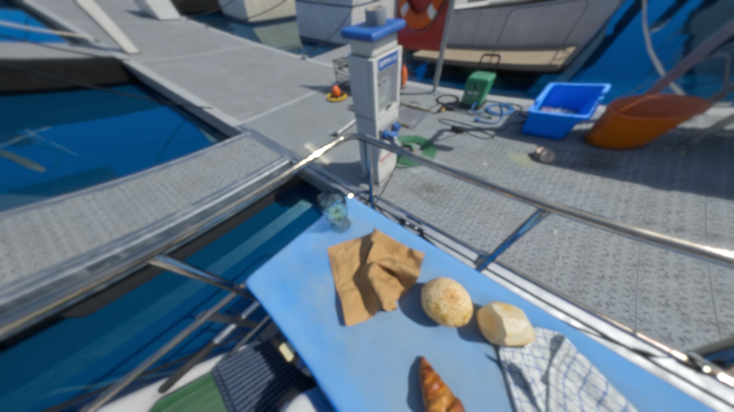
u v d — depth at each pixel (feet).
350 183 5.575
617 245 3.969
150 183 6.032
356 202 2.528
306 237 2.231
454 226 4.418
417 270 1.678
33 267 4.520
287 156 6.630
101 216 5.293
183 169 6.415
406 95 9.125
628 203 4.533
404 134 7.047
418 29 8.002
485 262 2.245
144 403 2.202
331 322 1.668
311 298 1.801
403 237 2.145
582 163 5.402
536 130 6.204
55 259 4.598
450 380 1.408
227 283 1.975
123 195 5.745
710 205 4.405
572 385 1.371
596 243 3.997
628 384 1.412
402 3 7.632
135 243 4.766
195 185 5.901
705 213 4.307
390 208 4.881
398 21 3.284
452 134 6.827
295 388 2.661
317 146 6.916
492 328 1.397
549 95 6.928
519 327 1.336
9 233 5.095
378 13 3.095
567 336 1.545
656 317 3.272
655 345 1.723
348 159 6.316
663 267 3.704
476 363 1.456
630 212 4.392
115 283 5.065
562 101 6.847
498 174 5.391
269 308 1.782
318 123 8.000
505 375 1.409
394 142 4.241
